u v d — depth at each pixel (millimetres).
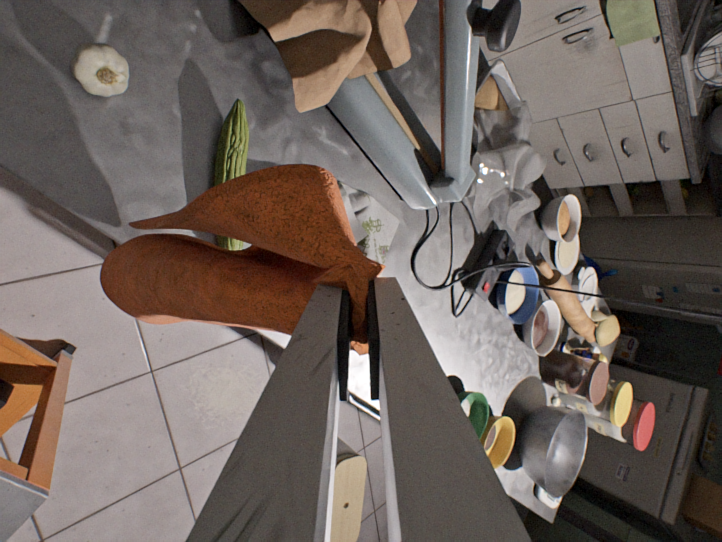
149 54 399
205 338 1292
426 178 565
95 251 1082
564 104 1793
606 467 2256
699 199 2175
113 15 377
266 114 482
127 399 1165
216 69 441
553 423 859
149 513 1232
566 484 926
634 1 1284
